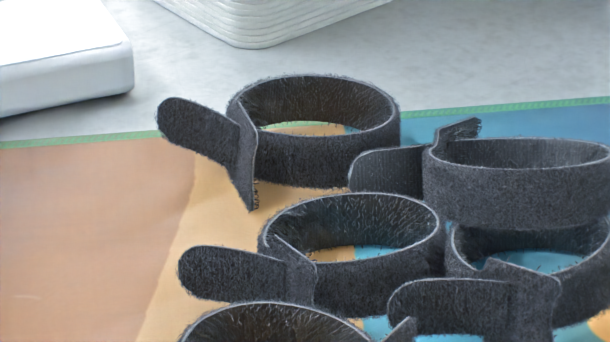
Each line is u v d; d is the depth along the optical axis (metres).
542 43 0.477
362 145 0.403
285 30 0.477
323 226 0.384
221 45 0.477
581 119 0.436
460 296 0.350
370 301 0.358
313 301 0.356
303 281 0.349
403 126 0.433
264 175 0.404
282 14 0.474
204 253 0.361
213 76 0.462
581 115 0.437
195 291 0.365
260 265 0.357
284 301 0.347
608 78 0.460
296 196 0.406
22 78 0.437
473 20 0.489
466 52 0.473
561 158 0.387
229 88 0.457
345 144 0.401
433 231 0.374
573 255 0.385
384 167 0.387
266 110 0.424
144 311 0.368
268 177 0.403
